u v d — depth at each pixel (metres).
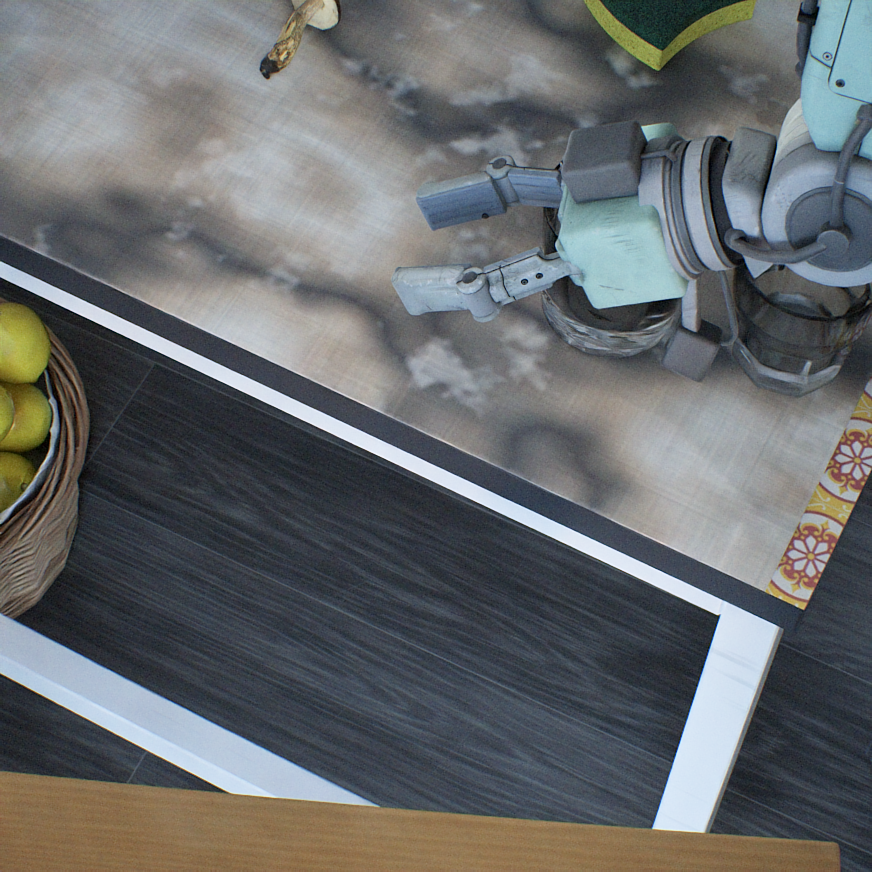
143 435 2.205
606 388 1.300
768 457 1.282
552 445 1.278
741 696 1.348
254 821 0.937
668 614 2.133
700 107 1.414
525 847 0.937
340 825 0.938
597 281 1.159
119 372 2.241
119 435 2.203
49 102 1.389
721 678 1.344
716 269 1.150
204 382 2.240
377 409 1.284
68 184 1.356
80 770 2.018
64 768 2.018
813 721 2.082
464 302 1.178
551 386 1.299
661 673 2.100
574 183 1.140
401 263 1.338
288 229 1.347
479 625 2.116
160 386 2.235
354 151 1.381
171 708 1.815
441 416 1.284
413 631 2.110
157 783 2.016
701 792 1.456
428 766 2.039
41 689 1.840
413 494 2.186
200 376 2.244
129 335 1.371
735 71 1.432
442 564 2.148
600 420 1.289
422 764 2.040
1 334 1.986
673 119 1.408
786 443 1.287
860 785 2.050
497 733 2.060
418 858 0.932
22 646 1.836
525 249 1.349
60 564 2.110
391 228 1.351
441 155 1.383
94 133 1.378
